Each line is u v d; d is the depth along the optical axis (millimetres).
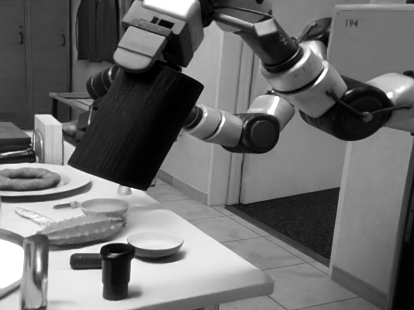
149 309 790
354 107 818
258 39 642
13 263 888
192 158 3412
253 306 2166
